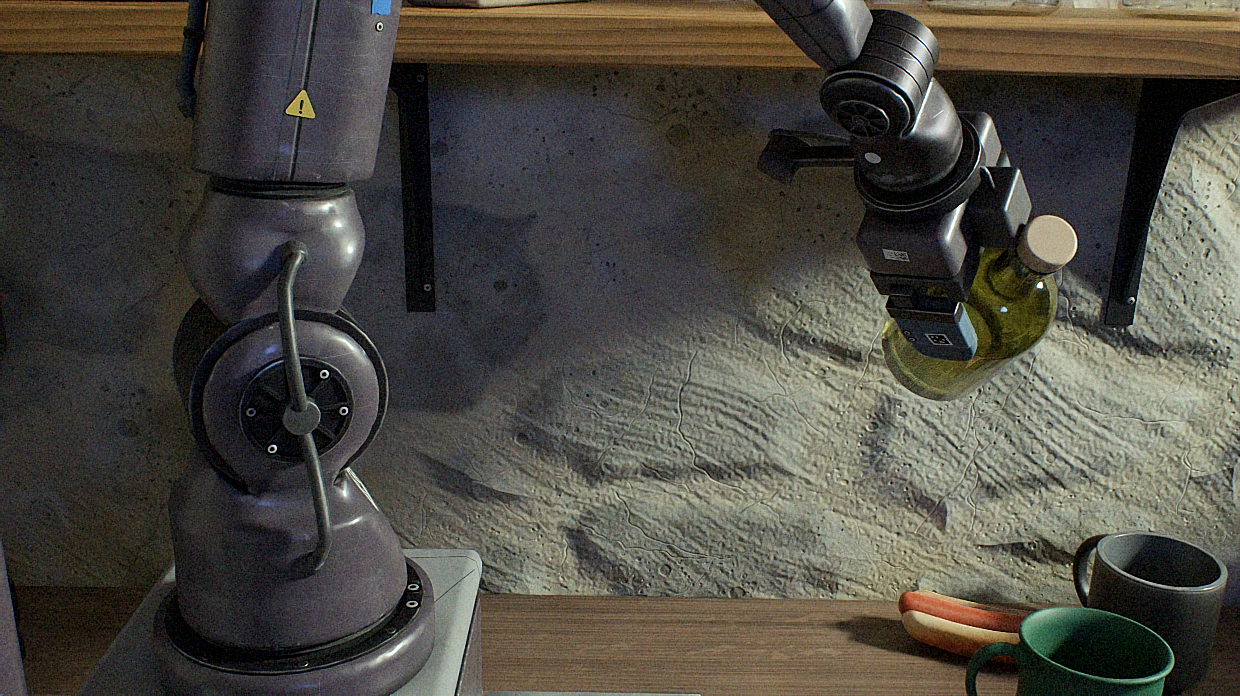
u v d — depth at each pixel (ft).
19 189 2.885
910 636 3.077
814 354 3.025
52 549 3.210
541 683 2.850
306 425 1.583
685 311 2.987
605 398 3.065
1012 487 3.148
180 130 2.838
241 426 1.575
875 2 2.741
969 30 2.102
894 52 1.855
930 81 1.975
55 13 2.093
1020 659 2.432
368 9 1.524
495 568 3.228
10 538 3.199
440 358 3.029
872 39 1.871
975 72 2.127
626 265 2.948
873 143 1.977
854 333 3.006
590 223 2.913
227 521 1.640
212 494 1.649
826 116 2.827
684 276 2.957
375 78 1.568
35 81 2.800
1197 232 2.920
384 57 1.573
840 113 1.914
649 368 3.037
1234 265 2.947
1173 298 2.975
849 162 2.188
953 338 2.227
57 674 2.846
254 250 1.555
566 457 3.120
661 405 3.071
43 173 2.872
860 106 1.878
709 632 3.076
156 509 3.170
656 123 2.832
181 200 2.894
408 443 3.106
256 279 1.560
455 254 2.939
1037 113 2.824
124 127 2.836
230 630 1.676
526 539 3.199
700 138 2.844
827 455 3.117
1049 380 3.048
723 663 2.945
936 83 1.983
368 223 2.913
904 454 3.116
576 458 3.120
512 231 2.919
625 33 2.104
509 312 2.988
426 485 3.146
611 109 2.822
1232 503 3.163
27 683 2.809
